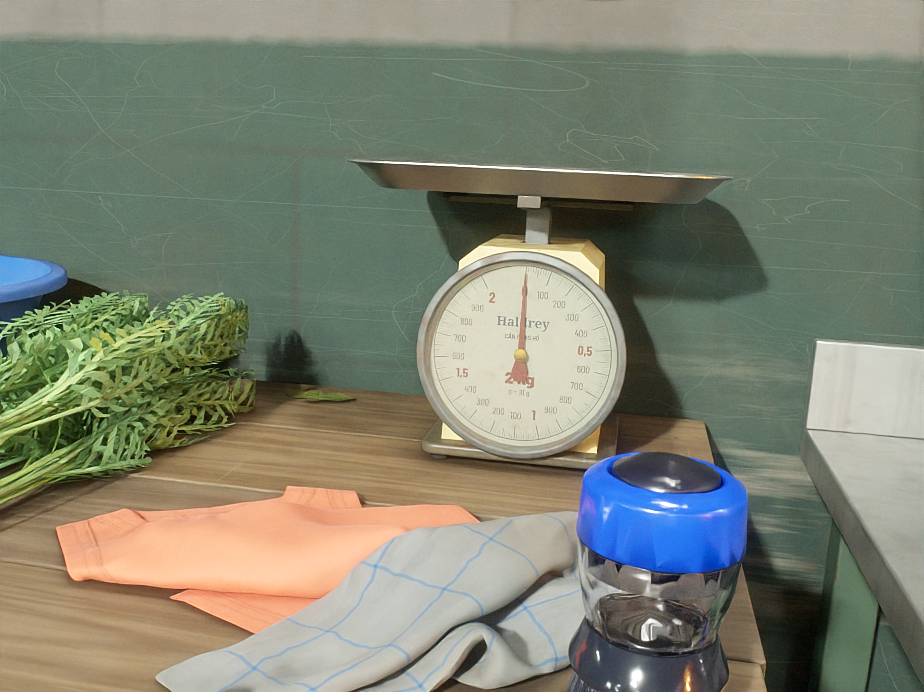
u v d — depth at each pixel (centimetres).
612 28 79.2
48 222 92.7
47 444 63.1
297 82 85.2
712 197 80.5
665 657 33.2
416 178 63.4
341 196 86.6
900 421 79.4
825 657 79.6
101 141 89.9
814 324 81.0
